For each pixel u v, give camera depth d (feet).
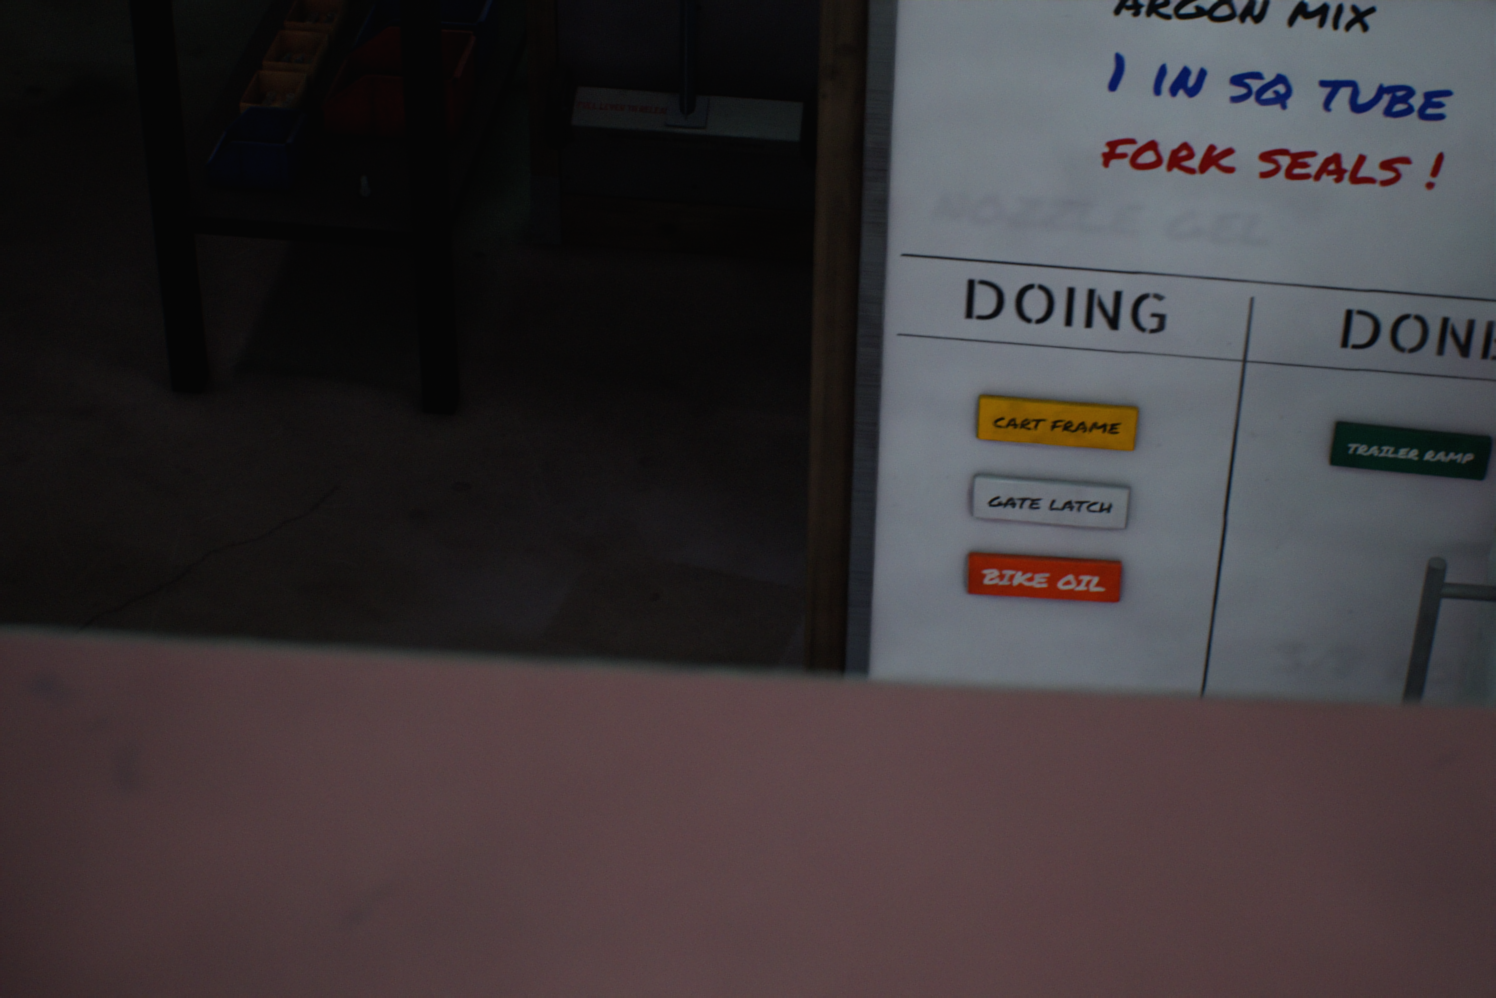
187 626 12.506
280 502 13.238
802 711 0.964
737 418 13.862
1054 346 6.099
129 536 13.000
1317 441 6.165
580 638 12.528
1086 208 5.909
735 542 13.097
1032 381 6.154
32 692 0.959
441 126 13.015
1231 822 0.938
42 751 0.943
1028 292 6.034
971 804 0.941
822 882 0.919
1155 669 6.549
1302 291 5.965
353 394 13.937
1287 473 6.218
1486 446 6.100
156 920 0.901
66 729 0.950
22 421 13.684
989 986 0.894
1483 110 5.692
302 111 13.638
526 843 0.926
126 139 15.825
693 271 14.882
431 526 13.128
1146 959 0.902
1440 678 6.485
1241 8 5.626
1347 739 0.961
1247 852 0.930
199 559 12.883
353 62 14.257
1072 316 6.054
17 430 13.624
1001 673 6.599
